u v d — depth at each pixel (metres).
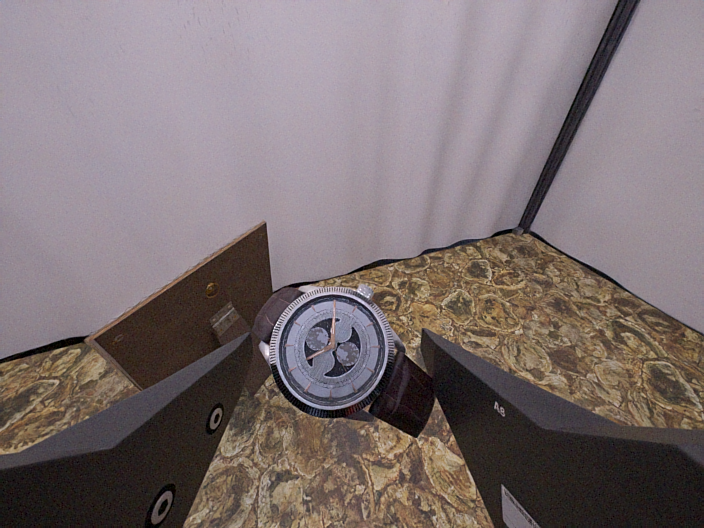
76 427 0.052
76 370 0.424
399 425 0.085
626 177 0.507
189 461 0.067
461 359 0.079
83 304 0.434
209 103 0.334
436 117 0.452
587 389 0.384
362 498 0.294
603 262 0.583
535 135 0.565
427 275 0.591
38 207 0.337
